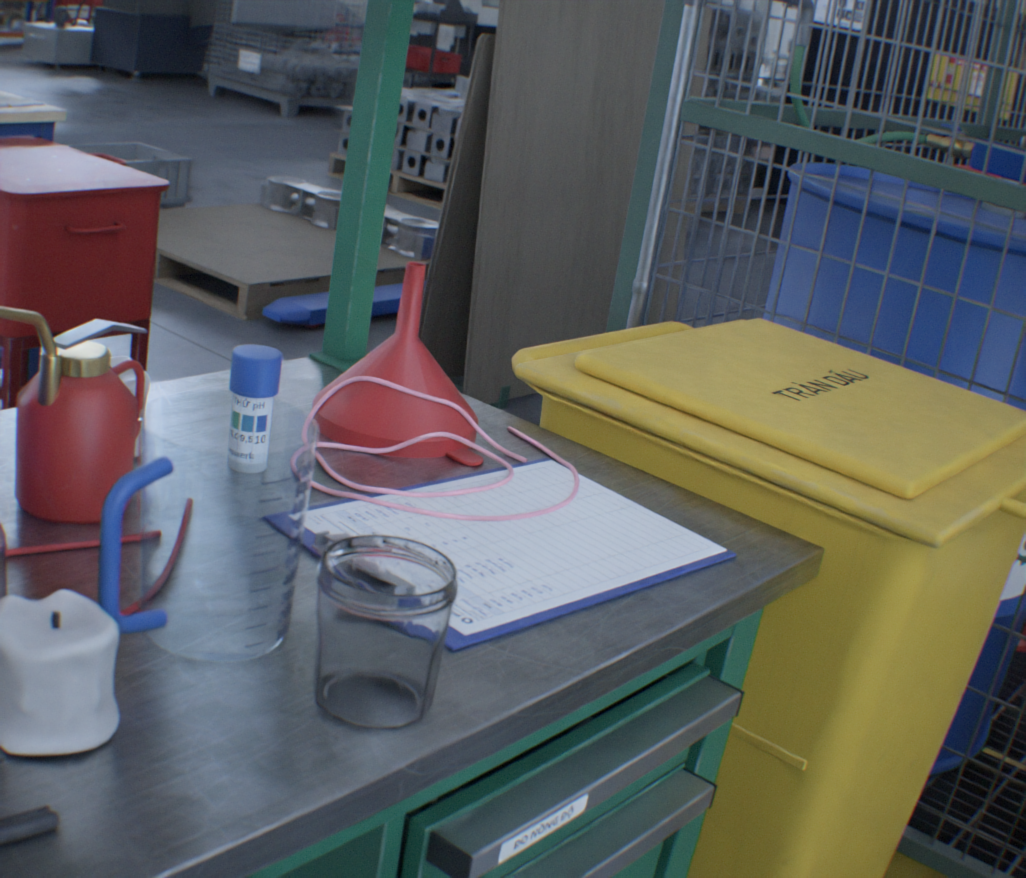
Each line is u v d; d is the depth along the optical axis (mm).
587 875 975
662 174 1757
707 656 1138
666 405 1321
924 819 1897
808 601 1215
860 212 1780
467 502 1104
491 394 3962
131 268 2741
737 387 1351
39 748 674
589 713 960
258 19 10763
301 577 937
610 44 3970
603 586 990
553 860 986
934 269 1726
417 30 11965
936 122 2569
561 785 918
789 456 1230
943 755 1988
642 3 4043
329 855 880
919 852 1717
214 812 664
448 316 4007
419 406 1201
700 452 1251
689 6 1682
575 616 945
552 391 1356
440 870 872
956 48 7272
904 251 1743
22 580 861
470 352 3845
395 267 4975
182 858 623
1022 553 1879
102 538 725
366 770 725
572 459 1249
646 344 1455
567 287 4119
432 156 6918
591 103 3973
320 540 976
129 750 702
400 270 5014
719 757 1196
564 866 981
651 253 1794
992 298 1554
